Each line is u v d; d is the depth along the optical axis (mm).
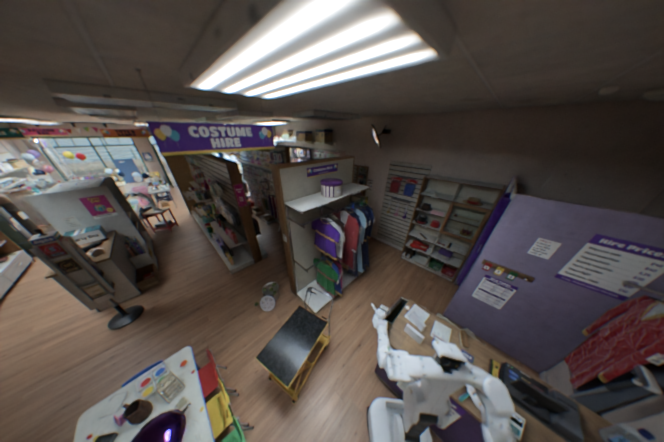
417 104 2076
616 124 1820
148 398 1462
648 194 1831
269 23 409
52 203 2786
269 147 1611
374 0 336
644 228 1283
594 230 1444
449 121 2771
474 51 720
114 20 528
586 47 683
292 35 459
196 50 672
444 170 3056
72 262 2071
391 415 1637
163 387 1438
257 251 3768
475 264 2168
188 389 1514
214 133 1282
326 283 2848
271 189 4853
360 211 2664
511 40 633
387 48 528
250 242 3563
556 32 582
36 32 594
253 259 3772
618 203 1973
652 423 1078
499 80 1116
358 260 3102
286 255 2690
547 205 1578
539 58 785
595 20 519
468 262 2813
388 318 2606
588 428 1128
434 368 903
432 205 3399
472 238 2833
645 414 1125
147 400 1451
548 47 684
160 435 1160
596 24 538
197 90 1416
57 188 3018
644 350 1141
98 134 7248
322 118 3204
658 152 1720
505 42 647
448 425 1441
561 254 1623
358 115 3288
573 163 2091
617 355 1279
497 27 556
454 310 2589
